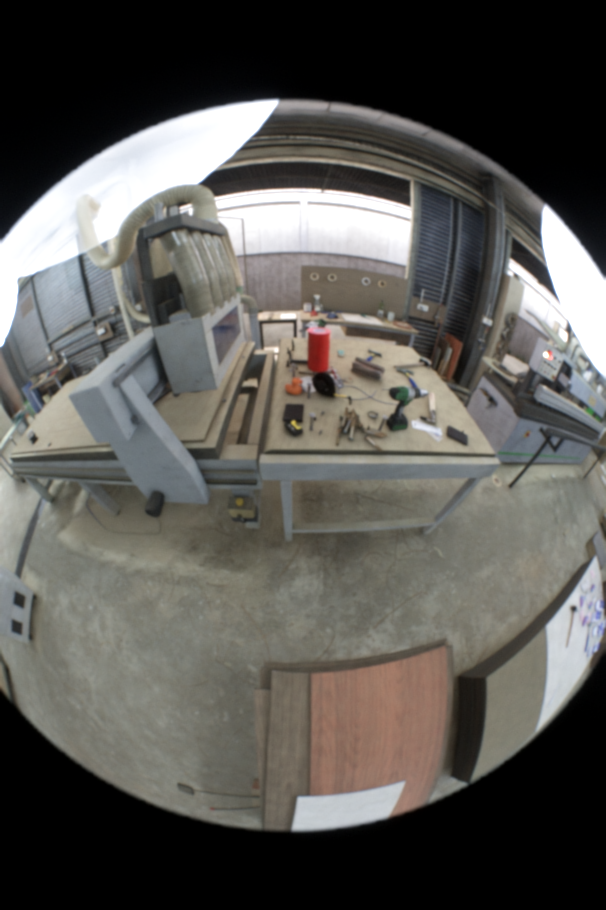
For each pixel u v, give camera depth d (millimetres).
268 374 1574
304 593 1364
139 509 1762
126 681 799
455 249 1654
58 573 1235
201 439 1003
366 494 1853
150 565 1446
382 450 936
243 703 853
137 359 653
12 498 1701
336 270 2312
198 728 667
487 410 1984
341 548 1563
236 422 2473
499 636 895
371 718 473
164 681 882
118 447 817
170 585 1363
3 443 1471
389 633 1138
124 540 1559
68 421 1228
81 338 2727
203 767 391
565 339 1553
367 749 350
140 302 2124
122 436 660
